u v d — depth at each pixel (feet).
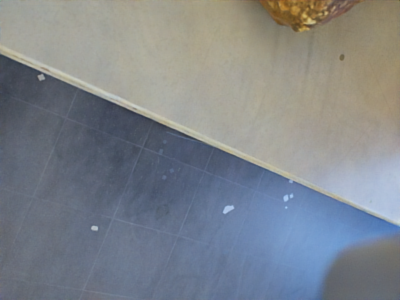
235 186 4.007
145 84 0.670
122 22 0.633
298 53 0.818
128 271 3.590
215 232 3.987
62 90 3.041
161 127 3.497
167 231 3.714
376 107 0.966
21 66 2.875
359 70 0.914
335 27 0.855
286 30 0.793
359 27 0.890
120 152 3.354
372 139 0.979
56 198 3.163
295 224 4.516
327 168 0.920
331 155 0.919
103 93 0.645
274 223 4.356
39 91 2.963
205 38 0.709
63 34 0.594
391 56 0.959
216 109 0.746
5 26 0.555
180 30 0.683
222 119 0.757
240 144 0.788
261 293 4.448
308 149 0.880
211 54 0.721
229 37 0.733
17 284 3.134
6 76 2.839
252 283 4.355
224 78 0.743
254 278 4.356
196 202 3.813
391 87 0.980
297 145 0.862
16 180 2.995
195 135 0.745
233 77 0.752
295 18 0.671
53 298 3.296
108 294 3.533
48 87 2.988
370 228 5.201
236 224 4.100
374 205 1.030
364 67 0.921
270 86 0.798
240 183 4.031
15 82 2.874
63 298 3.337
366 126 0.960
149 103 0.679
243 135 0.787
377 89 0.956
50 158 3.086
